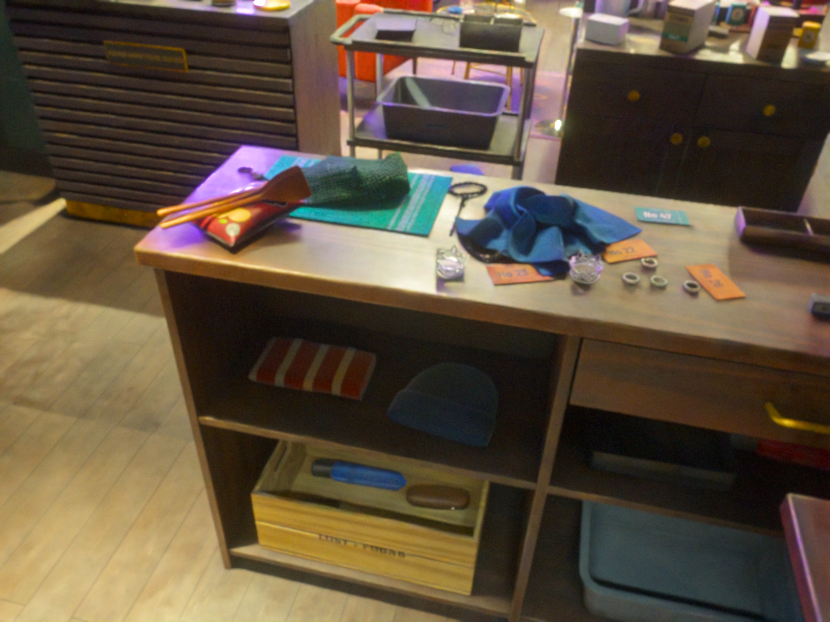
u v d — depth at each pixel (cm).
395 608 160.9
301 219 119.5
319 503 170.7
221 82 244.1
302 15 235.6
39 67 257.5
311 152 269.8
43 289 257.1
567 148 233.7
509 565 161.7
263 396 141.8
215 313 136.9
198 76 244.8
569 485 125.8
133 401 212.1
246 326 152.9
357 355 146.9
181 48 240.0
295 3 238.4
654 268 110.3
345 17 370.1
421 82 269.6
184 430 203.2
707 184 230.7
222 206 112.0
